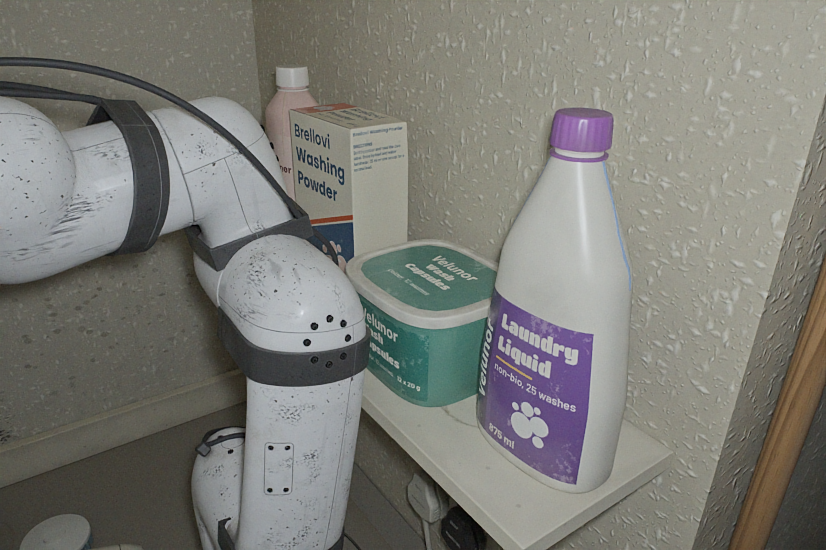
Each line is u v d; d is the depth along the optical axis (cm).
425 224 63.4
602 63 41.5
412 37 57.7
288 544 41.8
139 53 79.6
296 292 36.9
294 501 40.5
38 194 32.4
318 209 58.2
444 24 53.6
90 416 93.6
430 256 53.7
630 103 40.4
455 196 58.2
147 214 37.7
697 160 37.6
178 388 100.1
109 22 76.4
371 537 81.3
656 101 38.9
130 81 33.4
